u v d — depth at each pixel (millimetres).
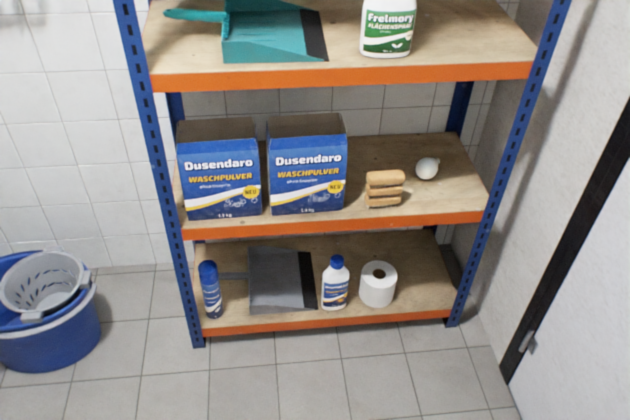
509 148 1267
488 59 1115
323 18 1240
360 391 1593
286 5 1251
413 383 1617
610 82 1070
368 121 1615
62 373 1614
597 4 1096
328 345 1704
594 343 1172
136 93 1063
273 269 1791
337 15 1254
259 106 1538
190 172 1247
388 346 1707
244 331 1654
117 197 1707
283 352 1683
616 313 1093
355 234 1923
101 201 1711
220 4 1284
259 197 1328
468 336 1741
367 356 1680
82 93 1450
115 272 1900
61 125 1509
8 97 1434
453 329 1759
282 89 1509
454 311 1701
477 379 1630
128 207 1740
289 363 1657
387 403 1568
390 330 1750
